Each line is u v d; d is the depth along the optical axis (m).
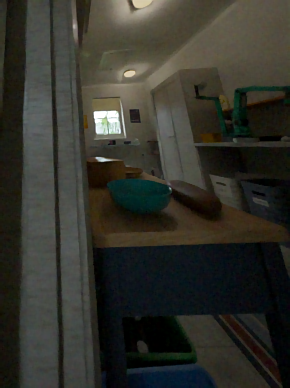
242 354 0.629
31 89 0.186
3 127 0.190
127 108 4.252
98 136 4.226
